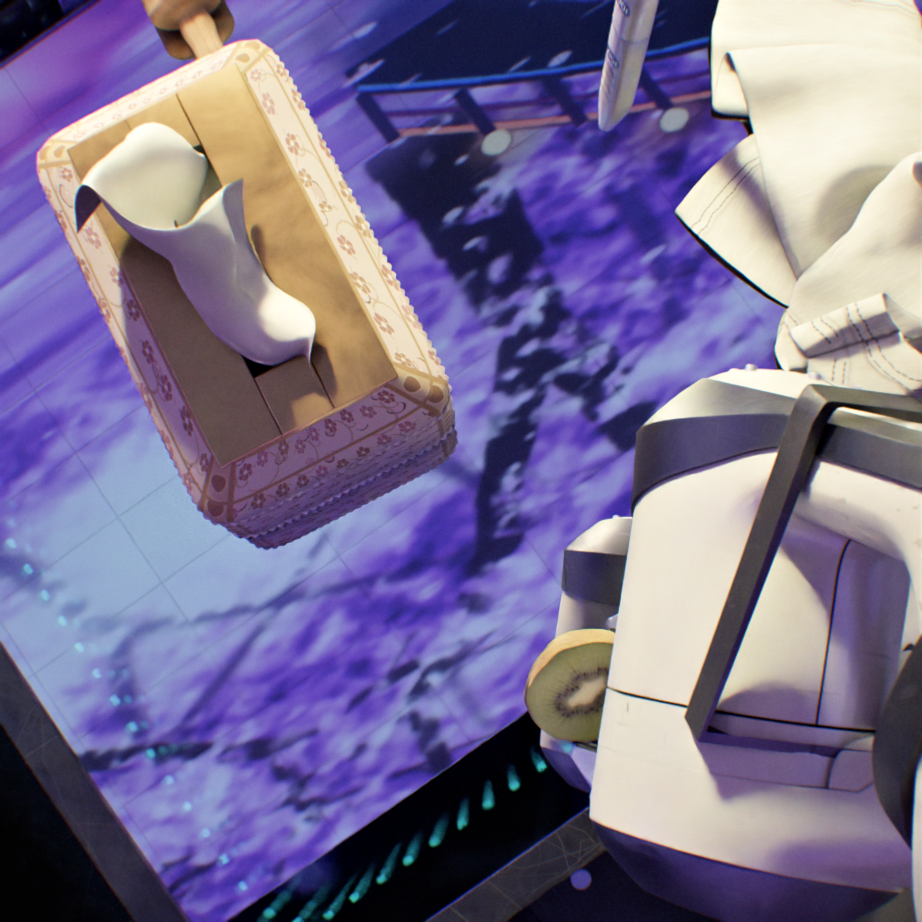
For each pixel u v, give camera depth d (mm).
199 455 715
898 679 354
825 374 799
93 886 1373
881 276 796
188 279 667
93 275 736
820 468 447
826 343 794
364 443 727
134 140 685
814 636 489
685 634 498
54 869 1375
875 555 495
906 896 808
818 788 487
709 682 478
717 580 495
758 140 825
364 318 715
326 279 717
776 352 815
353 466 740
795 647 488
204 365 713
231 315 684
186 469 725
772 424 480
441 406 734
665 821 493
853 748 491
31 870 1375
